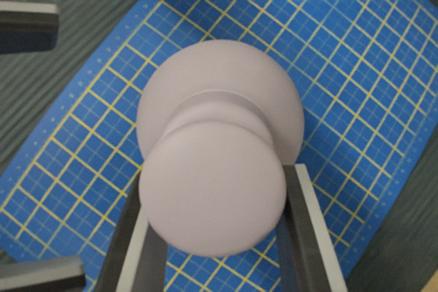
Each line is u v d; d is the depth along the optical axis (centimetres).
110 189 28.9
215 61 12.7
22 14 10.1
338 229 31.2
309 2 32.7
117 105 29.5
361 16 33.3
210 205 8.0
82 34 29.9
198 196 7.9
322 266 7.2
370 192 31.9
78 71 29.6
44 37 11.0
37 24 10.3
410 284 32.1
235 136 7.7
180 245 8.4
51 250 27.8
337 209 31.3
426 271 32.4
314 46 32.3
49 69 29.3
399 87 33.2
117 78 29.7
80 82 29.3
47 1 29.7
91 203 28.6
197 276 29.2
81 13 30.1
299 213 8.7
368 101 32.6
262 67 13.0
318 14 32.7
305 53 32.1
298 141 13.8
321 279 6.8
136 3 30.5
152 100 13.1
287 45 31.9
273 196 8.0
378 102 32.7
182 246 8.4
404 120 33.0
